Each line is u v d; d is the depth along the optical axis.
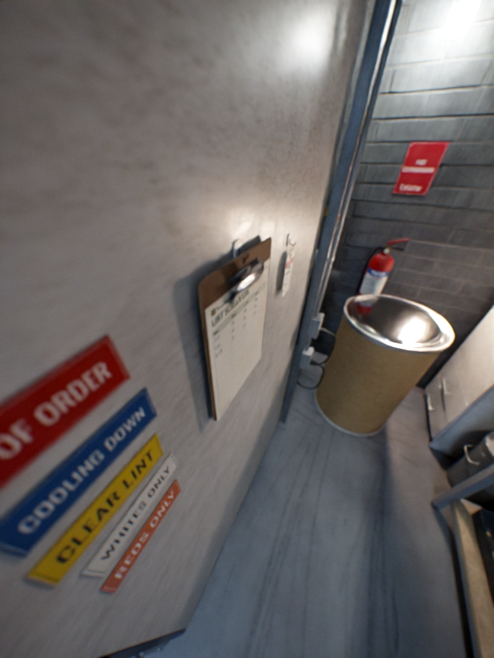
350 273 1.807
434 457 1.569
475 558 1.035
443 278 1.529
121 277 0.188
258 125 0.295
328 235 0.879
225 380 0.432
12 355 0.139
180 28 0.168
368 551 1.192
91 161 0.144
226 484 0.794
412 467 1.517
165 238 0.216
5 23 0.100
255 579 1.109
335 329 2.143
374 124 1.301
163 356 0.268
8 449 0.151
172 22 0.161
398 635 0.983
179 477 0.418
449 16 0.932
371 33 0.576
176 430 0.352
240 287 0.331
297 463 1.529
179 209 0.220
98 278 0.171
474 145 1.167
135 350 0.226
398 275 1.649
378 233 1.573
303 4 0.300
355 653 0.947
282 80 0.312
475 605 0.926
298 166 0.465
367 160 1.397
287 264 0.572
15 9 0.101
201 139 0.218
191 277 0.269
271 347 0.757
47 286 0.144
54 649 0.257
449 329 1.266
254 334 0.503
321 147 0.564
